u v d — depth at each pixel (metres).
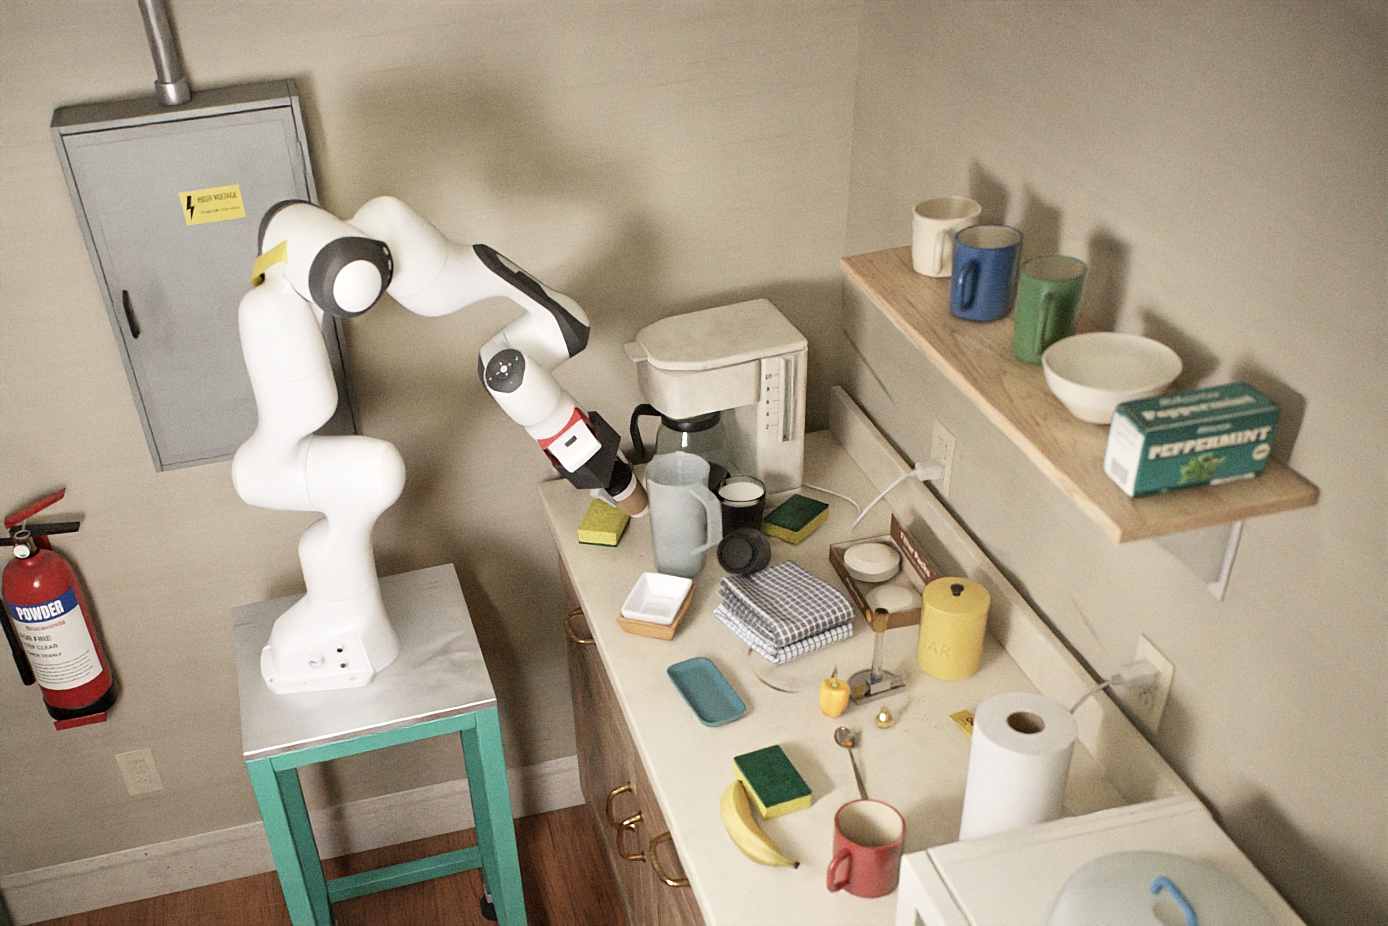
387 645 2.152
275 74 2.120
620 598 2.254
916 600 2.153
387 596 2.308
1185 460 1.389
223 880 3.042
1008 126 1.852
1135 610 1.762
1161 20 1.506
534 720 2.983
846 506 2.415
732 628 2.150
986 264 1.708
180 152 2.062
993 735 1.591
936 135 2.059
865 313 2.446
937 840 1.773
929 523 2.251
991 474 2.080
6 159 2.114
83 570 2.543
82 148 2.033
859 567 2.210
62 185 2.150
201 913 2.975
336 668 2.129
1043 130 1.770
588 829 3.073
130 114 2.036
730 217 2.404
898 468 2.336
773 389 2.281
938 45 2.006
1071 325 1.622
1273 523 1.471
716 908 1.712
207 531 2.548
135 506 2.489
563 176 2.301
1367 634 1.368
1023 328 1.636
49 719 2.718
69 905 2.990
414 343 2.416
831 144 2.367
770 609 2.080
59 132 2.018
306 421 1.871
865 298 2.434
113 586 2.575
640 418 2.599
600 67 2.213
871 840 1.751
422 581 2.335
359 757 2.940
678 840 1.817
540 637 2.853
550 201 2.320
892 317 1.813
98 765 2.808
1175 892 1.308
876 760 1.899
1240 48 1.395
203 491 2.499
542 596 2.793
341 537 1.996
